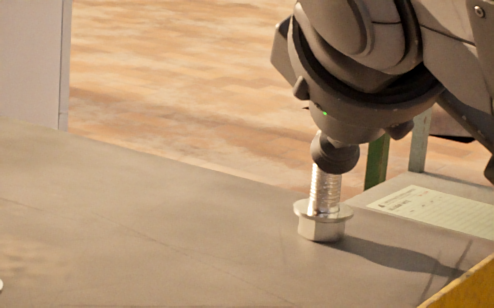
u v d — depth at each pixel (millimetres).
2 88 1536
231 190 685
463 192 2492
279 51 518
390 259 594
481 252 615
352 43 401
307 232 612
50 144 748
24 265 547
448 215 2328
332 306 529
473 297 589
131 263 560
